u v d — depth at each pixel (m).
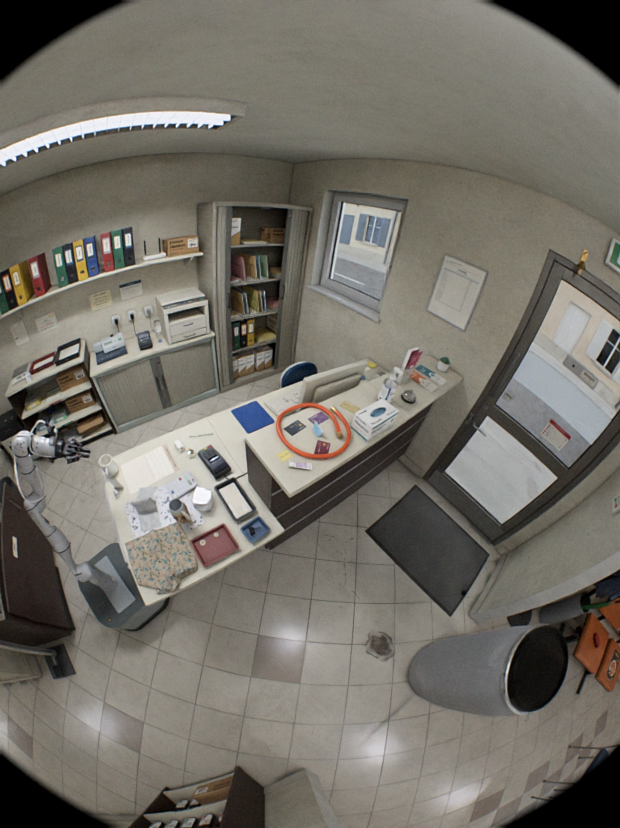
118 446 2.073
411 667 1.054
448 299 1.473
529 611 1.255
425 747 0.577
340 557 1.688
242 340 2.645
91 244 1.167
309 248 2.265
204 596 1.352
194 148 1.182
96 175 0.940
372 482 2.200
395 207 1.511
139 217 1.446
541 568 1.007
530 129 0.242
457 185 1.018
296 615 1.355
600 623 0.673
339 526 1.869
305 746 0.661
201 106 0.479
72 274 1.217
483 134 0.441
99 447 2.017
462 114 0.368
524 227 0.859
